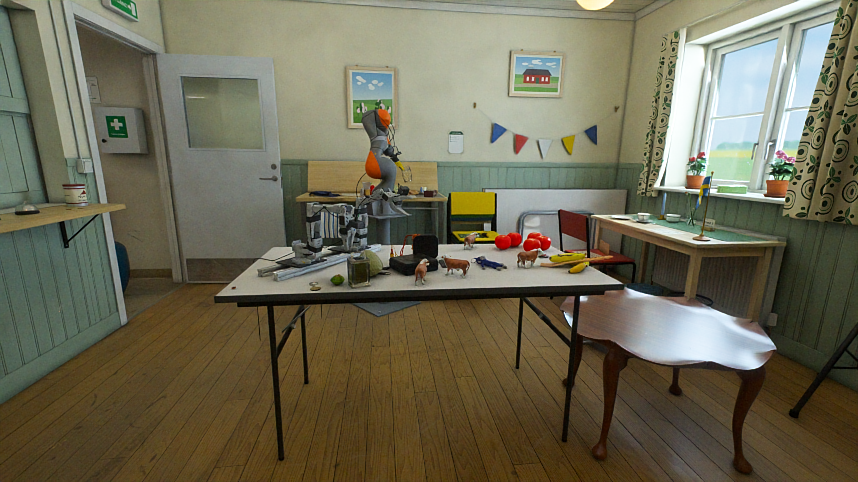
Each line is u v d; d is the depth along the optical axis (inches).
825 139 88.24
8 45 86.22
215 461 63.22
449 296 58.47
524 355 97.73
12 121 87.67
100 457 64.18
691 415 76.15
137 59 137.62
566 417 67.19
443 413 75.29
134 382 84.69
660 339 64.17
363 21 143.77
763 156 113.89
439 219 140.17
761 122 115.56
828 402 81.42
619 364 61.35
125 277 130.39
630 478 60.95
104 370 89.29
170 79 132.87
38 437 68.63
